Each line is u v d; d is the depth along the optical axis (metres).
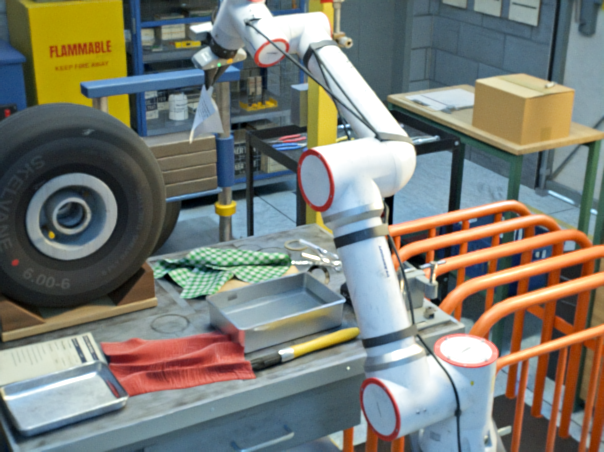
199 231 3.304
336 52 1.855
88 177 1.852
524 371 2.236
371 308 1.614
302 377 1.789
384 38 5.514
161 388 1.732
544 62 4.746
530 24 4.784
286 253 2.305
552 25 4.647
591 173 3.265
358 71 5.505
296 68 5.287
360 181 1.618
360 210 1.610
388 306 1.613
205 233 3.288
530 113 3.041
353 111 1.682
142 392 1.717
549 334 2.896
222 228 2.598
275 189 4.969
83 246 1.901
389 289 1.619
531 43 4.804
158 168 1.941
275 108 4.708
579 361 2.810
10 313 1.873
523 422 2.990
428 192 4.949
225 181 2.532
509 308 2.178
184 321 1.976
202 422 1.749
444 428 1.706
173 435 1.726
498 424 2.979
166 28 4.512
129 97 4.546
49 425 1.598
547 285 2.846
